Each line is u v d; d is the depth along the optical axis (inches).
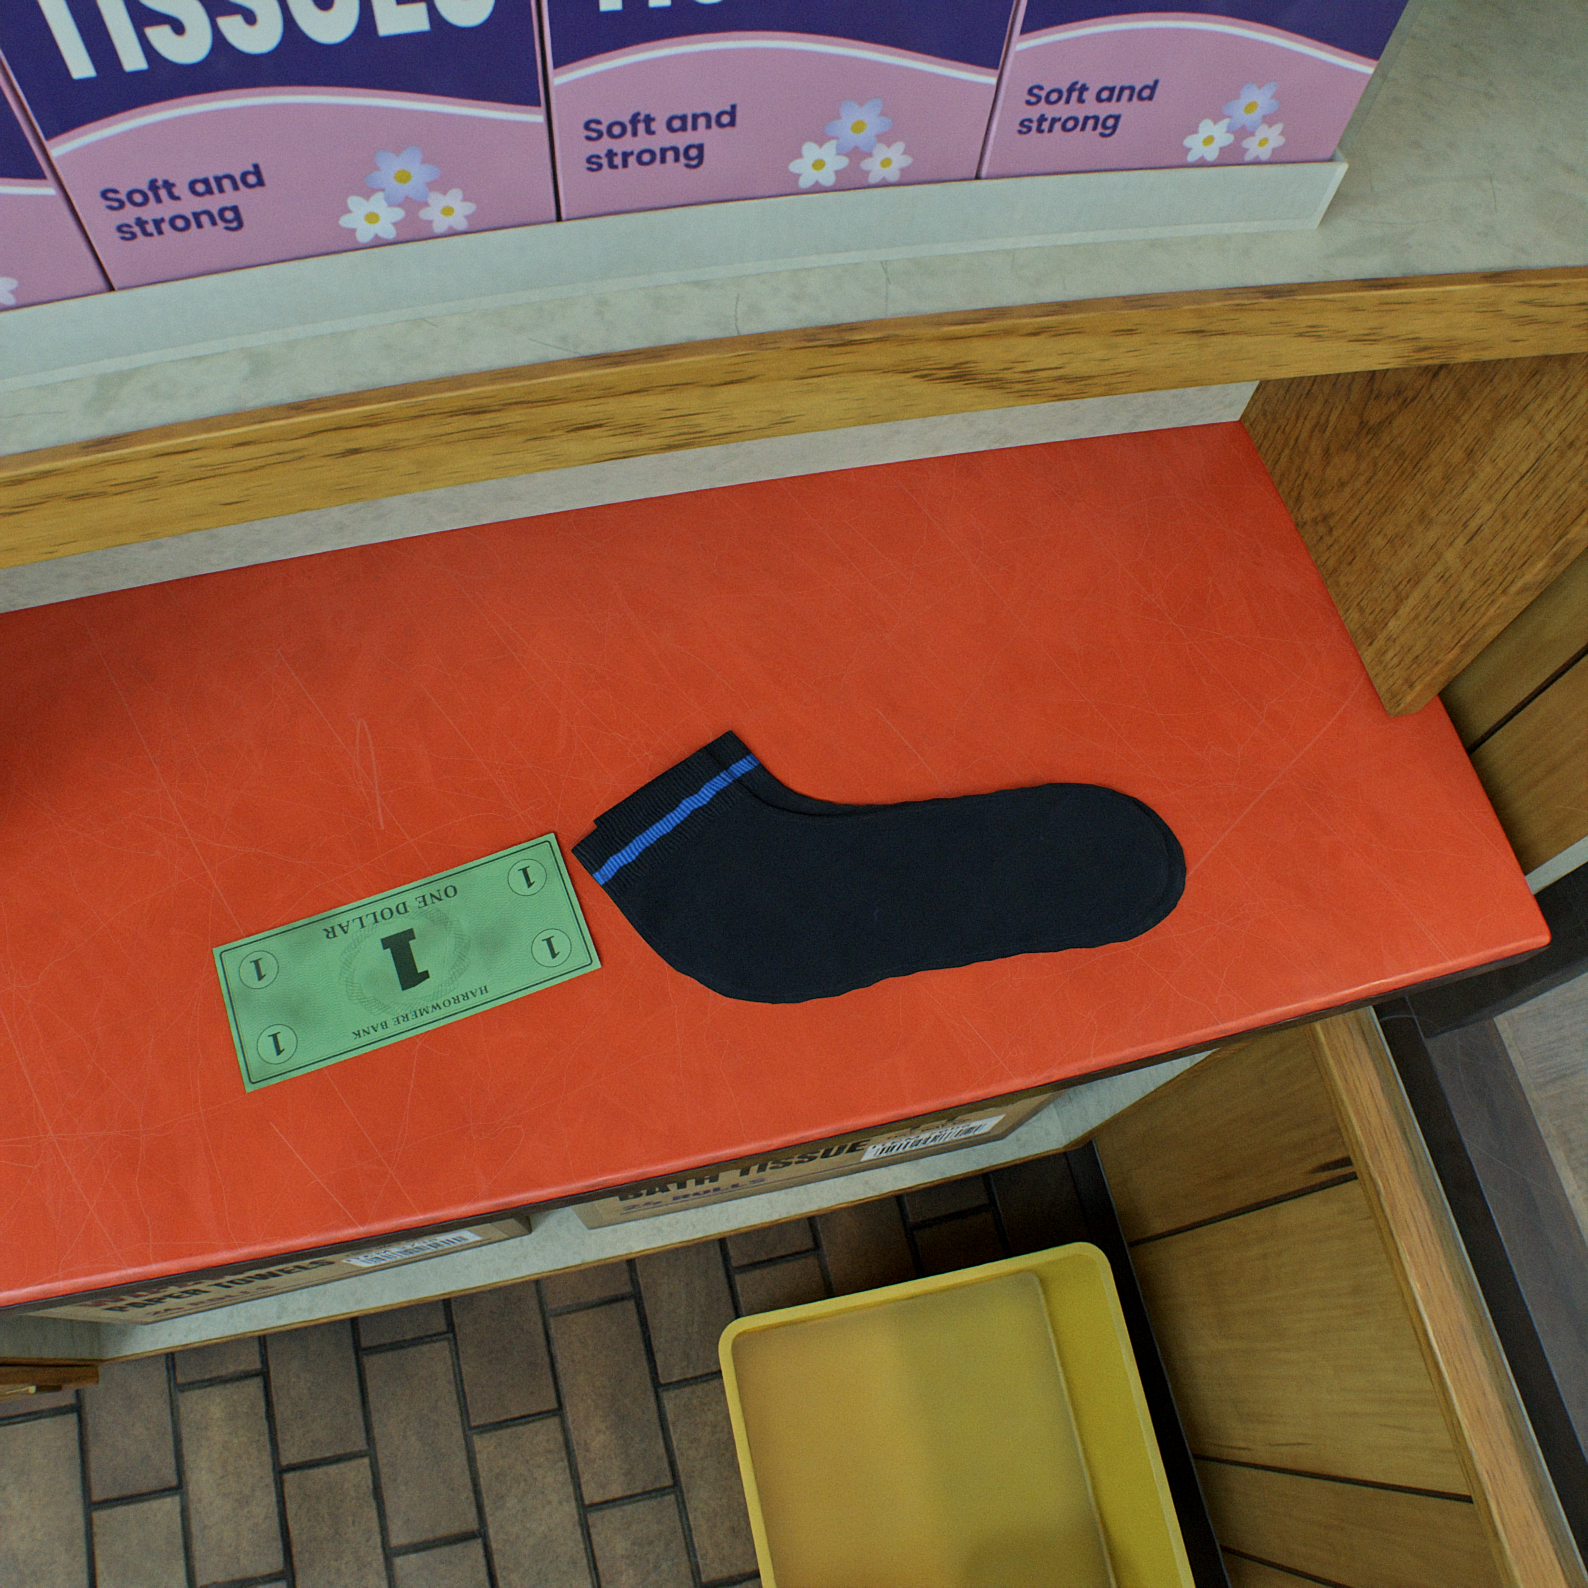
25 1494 45.41
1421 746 23.86
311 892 20.83
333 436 10.63
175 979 19.98
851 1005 20.75
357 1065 19.65
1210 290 11.90
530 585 23.80
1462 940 22.11
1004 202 11.39
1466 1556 29.08
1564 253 12.92
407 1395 48.54
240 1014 19.74
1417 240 12.72
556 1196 19.21
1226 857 22.46
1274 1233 37.08
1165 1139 44.26
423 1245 42.61
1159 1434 49.02
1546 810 23.04
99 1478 45.96
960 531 25.14
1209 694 23.95
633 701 22.89
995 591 24.57
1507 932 22.25
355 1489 46.79
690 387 11.26
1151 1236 47.04
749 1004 20.63
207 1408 47.54
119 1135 18.81
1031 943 21.28
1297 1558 38.51
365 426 10.63
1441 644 21.98
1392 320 12.62
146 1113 19.00
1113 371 12.44
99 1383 47.49
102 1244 18.08
